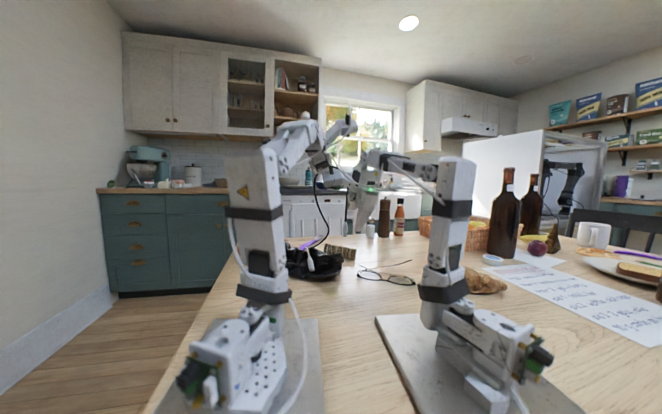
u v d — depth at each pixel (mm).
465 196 234
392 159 302
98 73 1245
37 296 897
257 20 1490
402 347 250
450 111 2254
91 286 1206
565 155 1694
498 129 2473
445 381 202
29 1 834
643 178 1562
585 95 1901
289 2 1326
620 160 1689
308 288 416
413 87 2456
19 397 718
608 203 1587
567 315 316
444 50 1770
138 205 1345
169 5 1326
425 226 823
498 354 178
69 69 1049
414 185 2595
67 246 1059
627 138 1564
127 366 905
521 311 332
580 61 1749
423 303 258
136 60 1476
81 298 1132
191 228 1458
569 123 1912
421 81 2373
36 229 904
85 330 1104
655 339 253
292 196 1610
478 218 884
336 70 2197
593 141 1394
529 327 180
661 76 1451
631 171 1585
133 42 1450
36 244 902
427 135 2206
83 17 1110
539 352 158
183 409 169
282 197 1592
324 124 2316
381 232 815
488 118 2403
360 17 1445
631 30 1336
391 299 378
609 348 244
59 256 1012
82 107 1143
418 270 507
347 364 236
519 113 2514
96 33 1208
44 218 941
